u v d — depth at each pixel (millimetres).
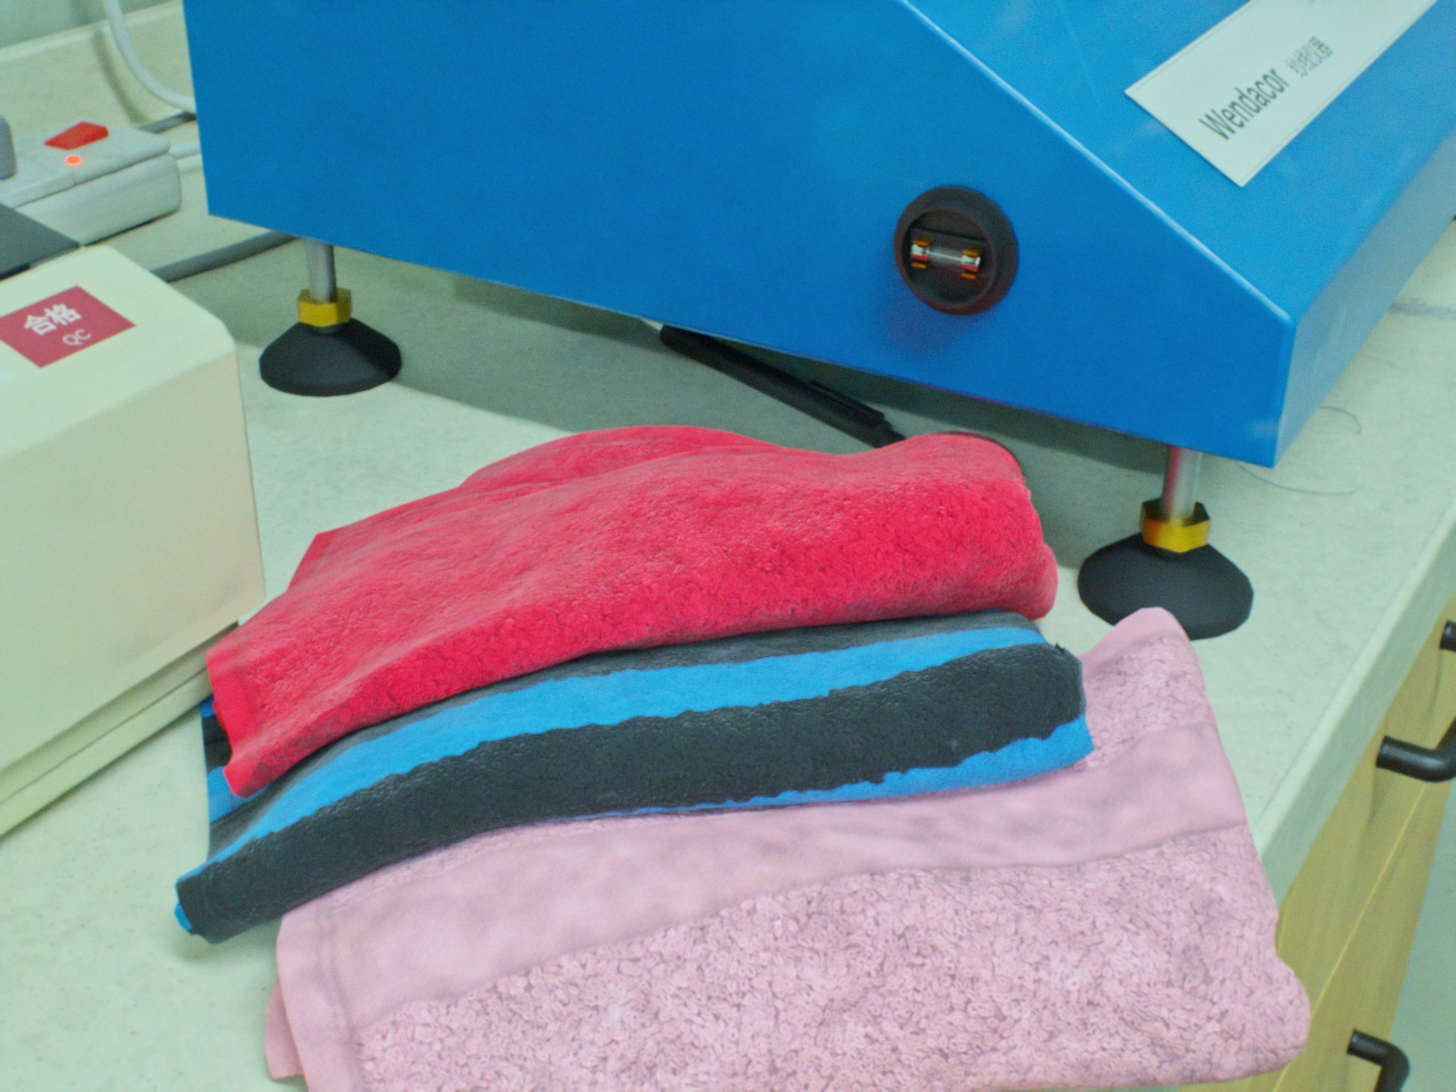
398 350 720
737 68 551
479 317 763
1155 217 508
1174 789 435
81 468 444
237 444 487
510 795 418
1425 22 707
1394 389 715
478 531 518
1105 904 404
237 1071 407
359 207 645
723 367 713
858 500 465
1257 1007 398
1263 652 556
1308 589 588
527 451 608
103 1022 419
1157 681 464
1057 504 633
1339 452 669
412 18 601
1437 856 1182
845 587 457
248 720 474
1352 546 611
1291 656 554
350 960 399
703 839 416
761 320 584
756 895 400
